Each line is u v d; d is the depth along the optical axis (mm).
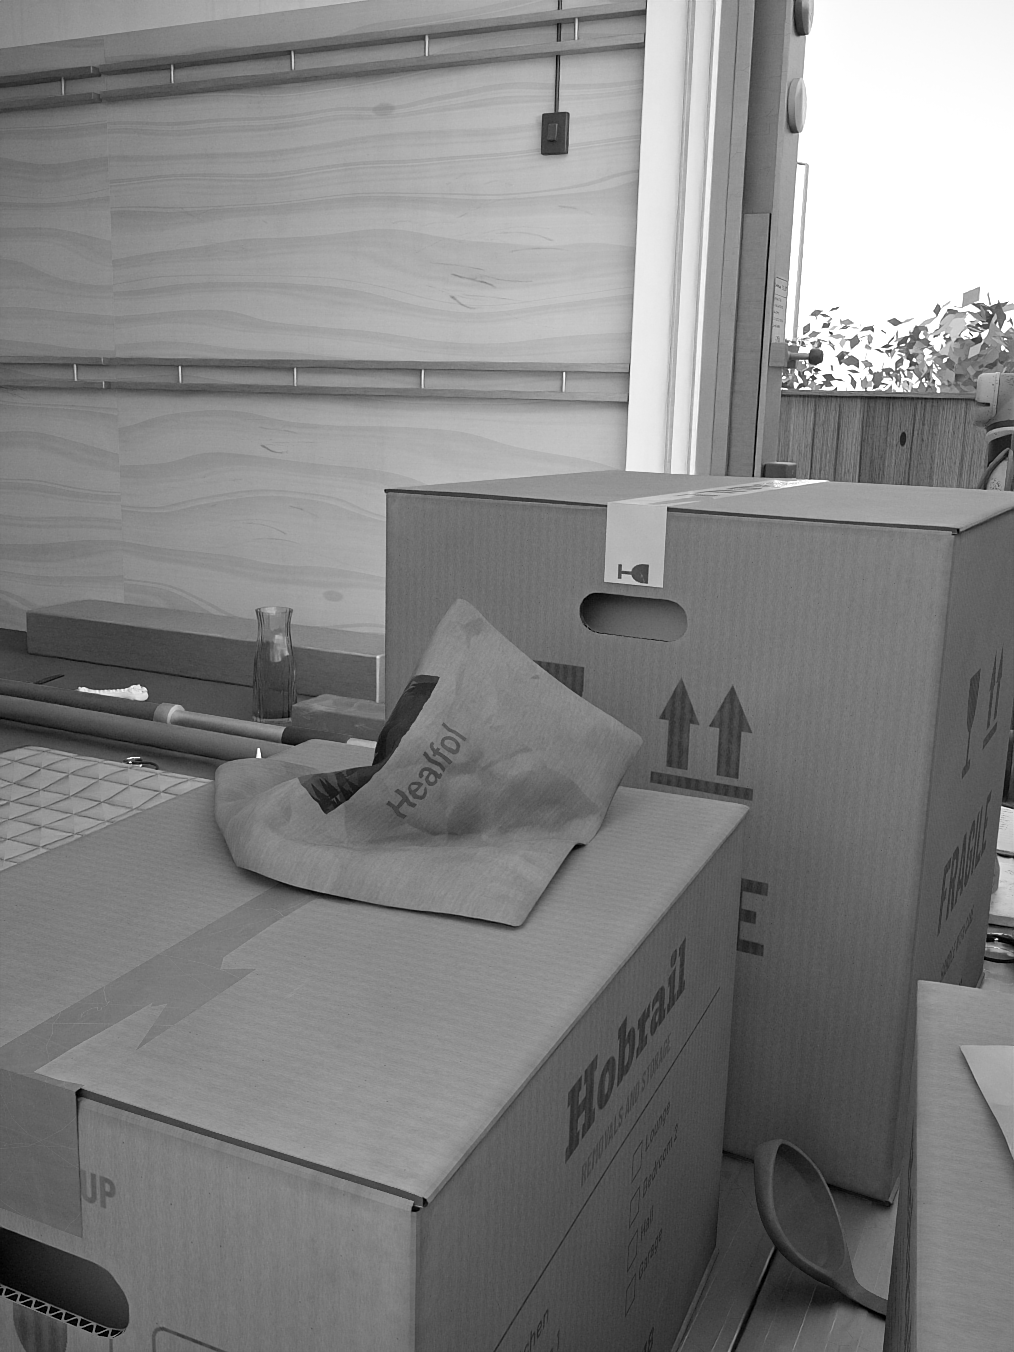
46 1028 499
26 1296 493
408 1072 474
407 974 554
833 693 882
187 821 746
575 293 2284
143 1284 458
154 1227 450
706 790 942
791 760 905
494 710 723
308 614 2670
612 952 583
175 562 2806
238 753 1931
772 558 888
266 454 2646
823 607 875
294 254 2531
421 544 1030
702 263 2100
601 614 1021
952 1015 584
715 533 905
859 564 858
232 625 2649
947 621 841
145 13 2592
